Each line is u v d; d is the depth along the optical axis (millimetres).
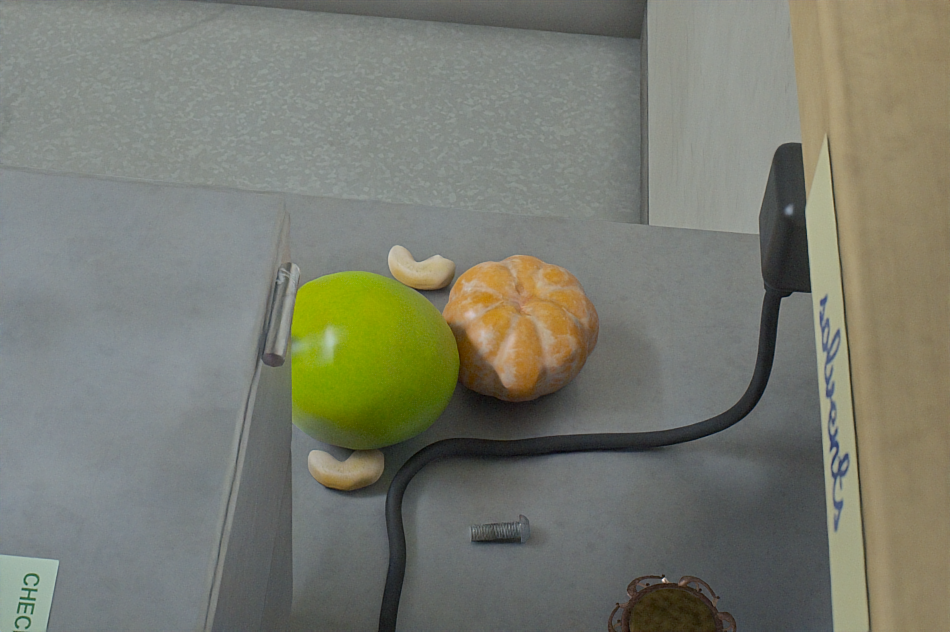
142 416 442
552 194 1965
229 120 2054
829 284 229
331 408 649
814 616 631
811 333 730
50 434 437
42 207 494
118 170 1996
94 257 480
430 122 2049
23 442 436
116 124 2049
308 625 633
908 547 190
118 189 499
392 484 670
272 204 494
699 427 680
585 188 1971
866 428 203
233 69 2116
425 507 671
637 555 653
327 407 649
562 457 687
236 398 446
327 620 635
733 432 694
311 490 677
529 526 664
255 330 462
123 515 420
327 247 768
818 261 238
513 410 704
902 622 183
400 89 2090
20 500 423
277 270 487
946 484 196
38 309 467
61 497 424
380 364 647
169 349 457
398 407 652
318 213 783
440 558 654
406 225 777
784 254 580
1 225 489
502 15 2156
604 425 698
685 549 655
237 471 438
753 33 1229
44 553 412
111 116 2059
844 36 252
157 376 451
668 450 688
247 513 459
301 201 788
